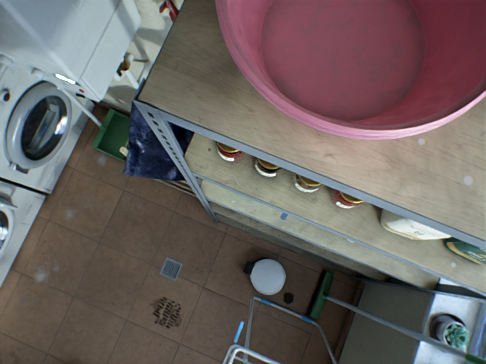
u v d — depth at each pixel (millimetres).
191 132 1874
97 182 2377
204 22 595
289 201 978
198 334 2232
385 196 551
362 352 1868
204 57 585
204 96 575
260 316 2250
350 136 434
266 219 1395
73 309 2251
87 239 2319
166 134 691
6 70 1617
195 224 2337
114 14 1033
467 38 506
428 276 1364
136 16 1148
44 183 2235
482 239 545
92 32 966
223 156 942
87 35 951
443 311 1343
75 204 2353
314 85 563
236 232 2330
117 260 2299
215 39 590
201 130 584
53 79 1100
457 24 526
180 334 2231
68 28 872
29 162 1938
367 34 577
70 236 2321
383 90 562
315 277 2289
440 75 524
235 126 567
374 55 571
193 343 2223
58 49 867
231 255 2307
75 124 2313
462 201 551
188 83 578
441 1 546
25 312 2246
